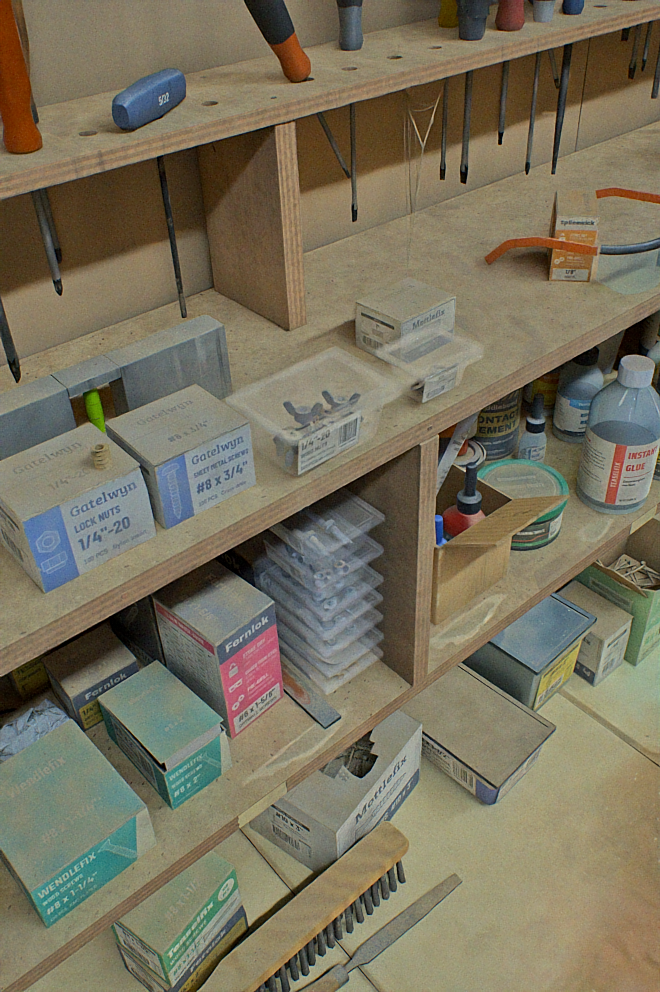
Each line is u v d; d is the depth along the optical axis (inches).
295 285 28.04
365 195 34.75
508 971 32.64
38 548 18.85
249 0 24.02
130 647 32.65
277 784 28.42
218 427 21.02
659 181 38.44
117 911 25.63
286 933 31.34
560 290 30.44
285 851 36.60
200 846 26.98
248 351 27.88
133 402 23.63
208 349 24.48
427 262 32.68
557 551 36.60
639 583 45.19
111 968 33.25
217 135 23.63
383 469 26.78
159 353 23.45
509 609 34.11
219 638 27.04
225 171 27.69
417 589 28.34
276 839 36.52
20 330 27.81
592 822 37.22
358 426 22.70
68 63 25.06
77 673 29.85
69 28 24.64
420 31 31.20
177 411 21.65
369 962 32.80
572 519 38.17
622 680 43.06
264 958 30.69
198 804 27.96
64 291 28.18
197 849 26.95
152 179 28.41
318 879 32.87
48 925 24.95
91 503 19.24
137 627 31.10
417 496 26.01
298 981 32.64
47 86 24.97
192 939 30.58
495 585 35.17
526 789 38.56
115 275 29.12
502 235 34.41
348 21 28.59
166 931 29.61
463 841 36.76
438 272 31.96
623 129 44.03
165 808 27.89
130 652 30.53
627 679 43.08
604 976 32.38
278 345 28.11
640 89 43.44
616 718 41.31
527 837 36.79
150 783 28.51
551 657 38.49
